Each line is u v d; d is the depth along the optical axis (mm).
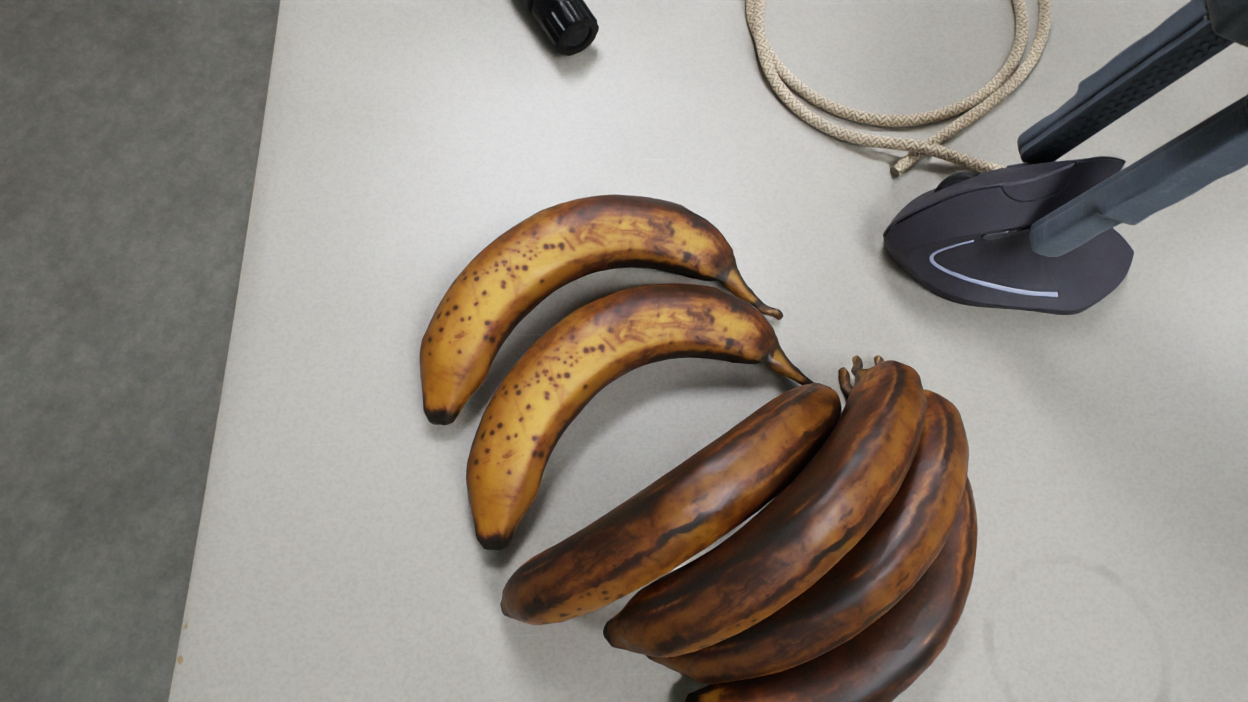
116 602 1267
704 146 489
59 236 1468
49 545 1292
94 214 1485
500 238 428
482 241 461
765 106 500
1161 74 376
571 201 439
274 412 423
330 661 384
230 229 1487
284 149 475
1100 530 420
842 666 364
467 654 387
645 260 438
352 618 391
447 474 415
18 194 1492
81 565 1284
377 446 419
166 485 1329
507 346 440
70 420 1359
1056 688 393
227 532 402
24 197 1491
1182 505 426
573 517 411
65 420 1358
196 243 1475
